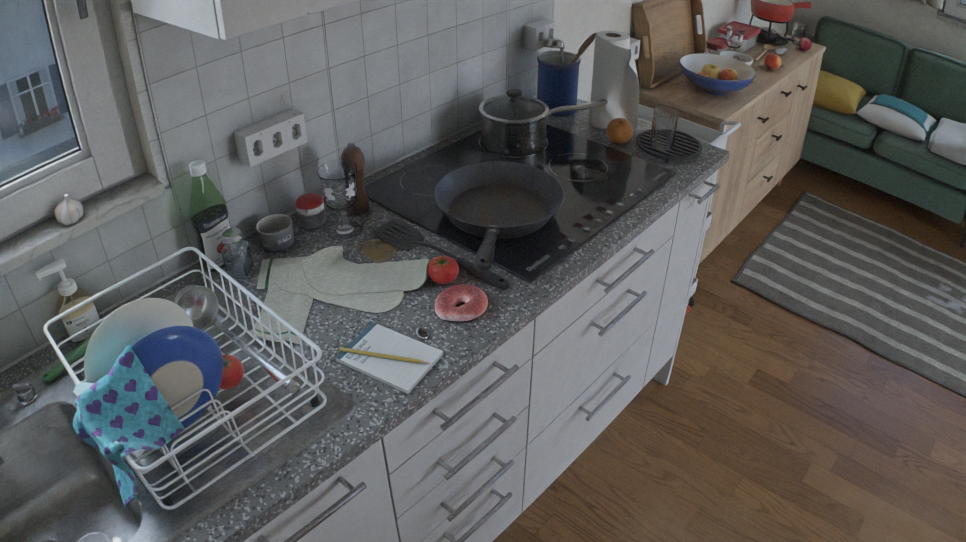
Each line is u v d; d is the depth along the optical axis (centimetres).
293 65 134.9
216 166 130.5
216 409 96.7
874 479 191.4
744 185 269.7
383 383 108.6
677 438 210.9
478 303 121.2
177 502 88.2
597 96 181.4
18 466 99.1
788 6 281.6
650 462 203.5
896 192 310.2
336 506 98.8
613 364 178.4
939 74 311.5
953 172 281.0
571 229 143.9
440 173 163.8
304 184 150.4
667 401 224.2
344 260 135.4
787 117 286.5
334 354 114.0
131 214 119.4
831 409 217.6
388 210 151.3
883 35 329.3
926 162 289.3
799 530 179.2
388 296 126.2
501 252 137.1
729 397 224.7
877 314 257.2
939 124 304.1
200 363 92.4
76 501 105.8
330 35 138.8
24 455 99.6
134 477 85.6
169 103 116.7
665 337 205.7
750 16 320.2
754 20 326.6
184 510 86.8
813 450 203.5
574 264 134.8
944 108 314.6
